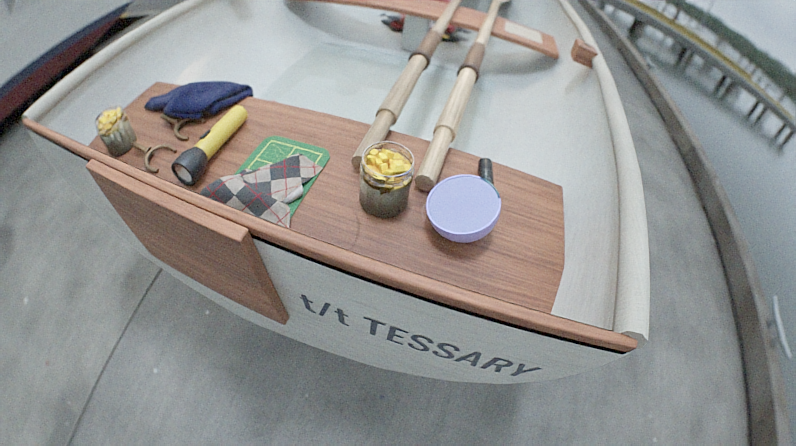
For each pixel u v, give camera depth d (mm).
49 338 732
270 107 604
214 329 923
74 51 1648
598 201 462
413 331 320
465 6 1726
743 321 1004
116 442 614
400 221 468
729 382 883
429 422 837
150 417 700
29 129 337
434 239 455
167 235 324
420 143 575
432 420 841
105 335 815
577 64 868
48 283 856
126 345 817
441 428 828
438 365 392
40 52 1328
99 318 844
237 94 609
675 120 2047
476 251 450
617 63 3016
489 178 506
